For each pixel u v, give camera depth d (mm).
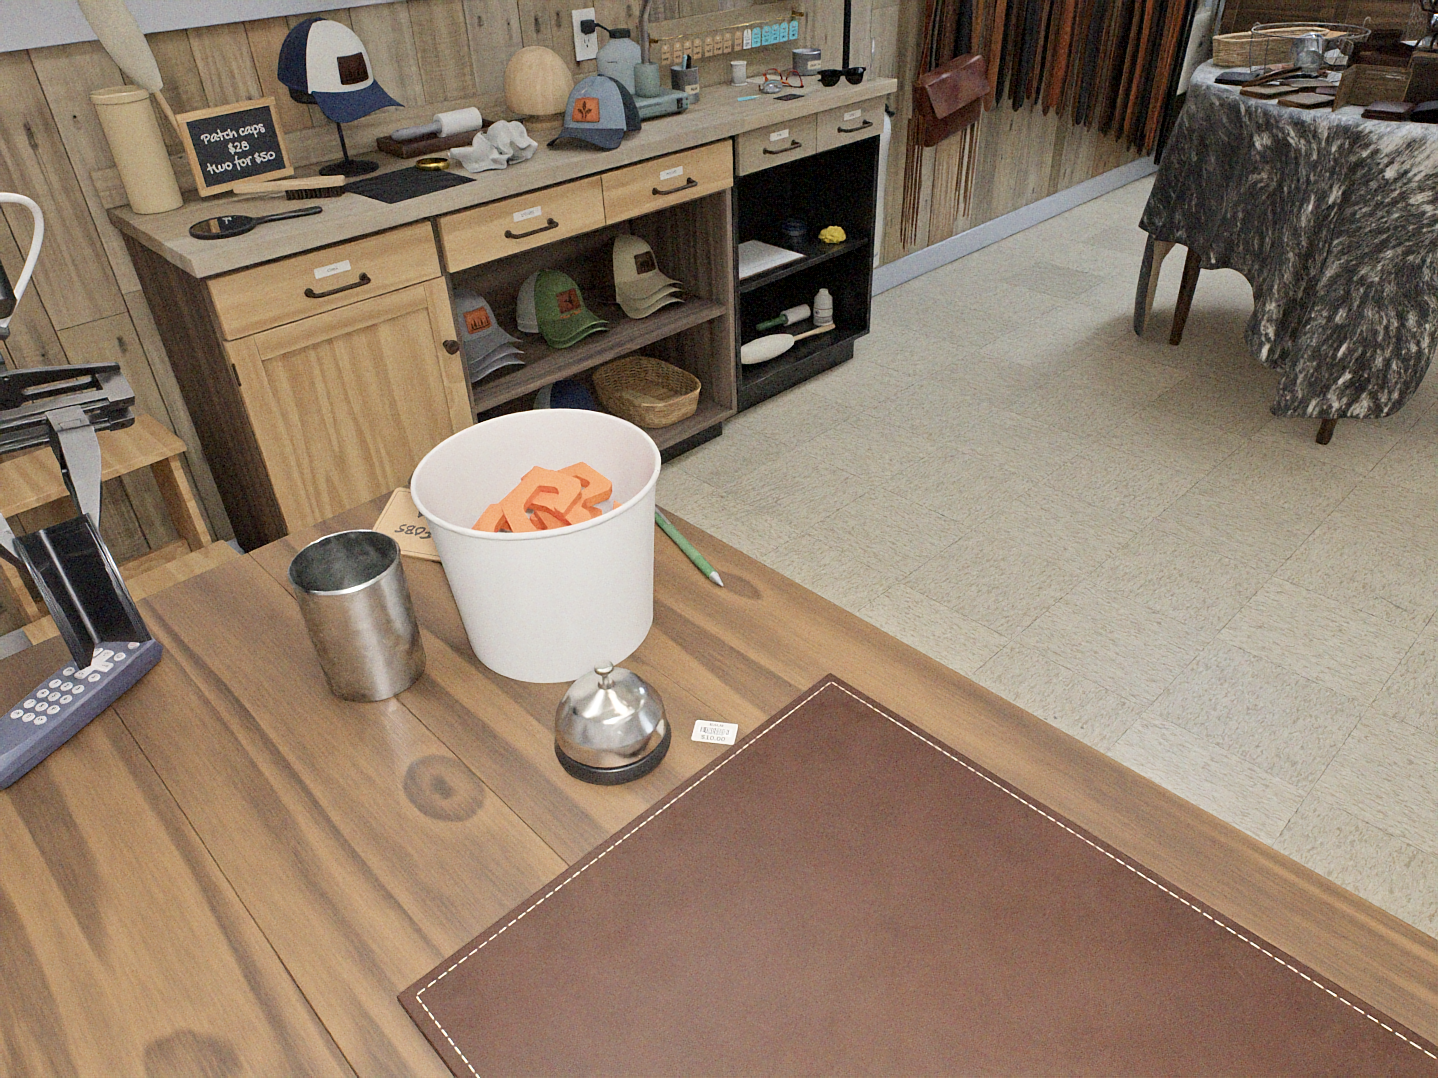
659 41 2668
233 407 1918
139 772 690
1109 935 555
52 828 652
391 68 2246
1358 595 2241
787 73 2970
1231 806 1770
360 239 1893
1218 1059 496
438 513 758
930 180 3821
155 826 650
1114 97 4344
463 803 656
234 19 1977
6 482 1923
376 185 2017
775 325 3294
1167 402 3034
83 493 606
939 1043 508
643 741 658
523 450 811
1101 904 571
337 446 2029
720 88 2819
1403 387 2474
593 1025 523
